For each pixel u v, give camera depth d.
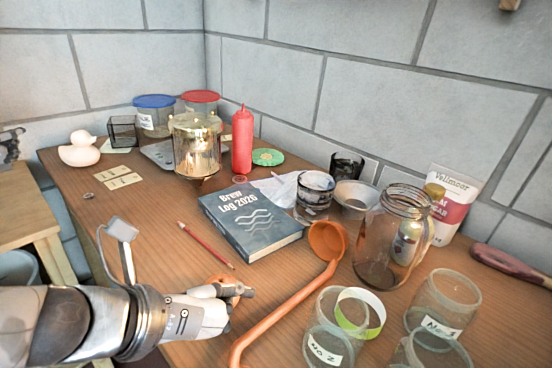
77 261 1.090
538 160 0.514
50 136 0.858
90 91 0.882
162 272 0.484
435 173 0.566
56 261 0.633
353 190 0.679
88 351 0.220
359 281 0.495
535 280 0.509
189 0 0.978
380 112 0.690
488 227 0.606
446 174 0.553
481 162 0.576
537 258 0.562
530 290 0.502
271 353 0.382
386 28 0.619
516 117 0.515
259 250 0.507
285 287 0.474
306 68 0.799
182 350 0.378
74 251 1.064
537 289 0.505
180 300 0.289
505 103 0.520
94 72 0.869
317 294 0.466
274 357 0.378
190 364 0.364
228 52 1.008
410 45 0.597
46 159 0.784
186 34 1.021
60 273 0.652
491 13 0.493
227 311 0.312
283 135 0.949
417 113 0.631
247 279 0.483
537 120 0.497
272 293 0.463
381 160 0.733
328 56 0.743
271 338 0.400
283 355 0.381
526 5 0.461
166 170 0.775
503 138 0.538
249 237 0.533
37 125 0.824
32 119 0.813
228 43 0.993
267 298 0.454
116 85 0.928
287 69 0.847
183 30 1.010
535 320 0.451
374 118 0.705
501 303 0.474
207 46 1.081
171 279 0.473
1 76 0.728
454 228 0.565
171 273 0.484
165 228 0.578
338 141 0.805
